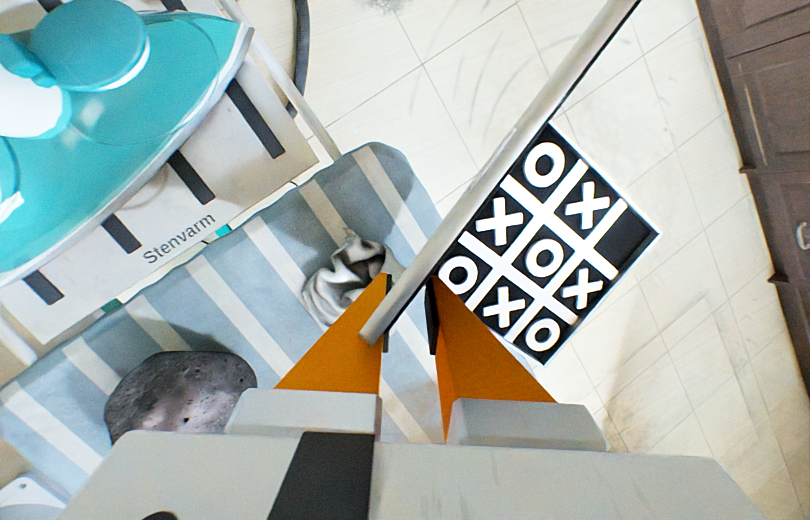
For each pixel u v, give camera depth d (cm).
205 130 27.2
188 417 22.0
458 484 5.4
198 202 27.9
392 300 8.3
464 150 125.4
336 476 5.0
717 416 183.5
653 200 150.1
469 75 121.5
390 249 29.6
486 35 120.7
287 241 28.9
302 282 29.7
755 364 184.3
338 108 112.7
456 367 9.1
